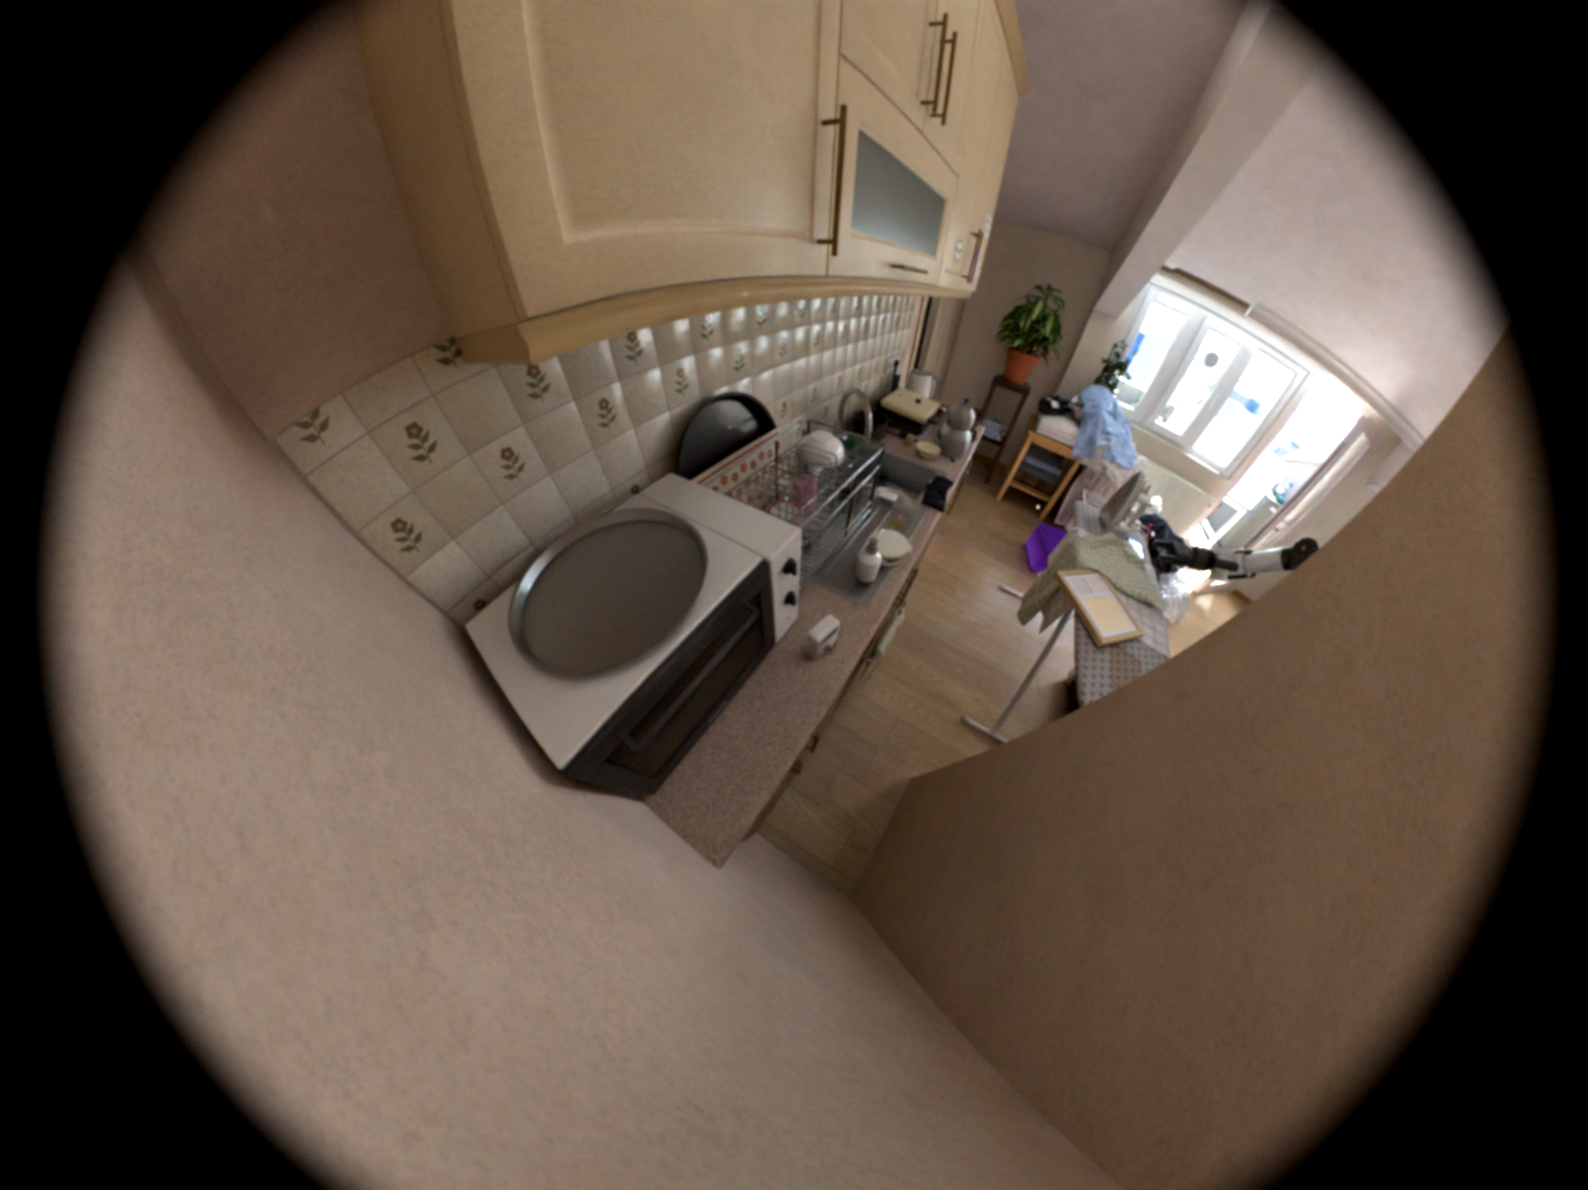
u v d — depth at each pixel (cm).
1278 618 18.3
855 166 30.4
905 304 132.2
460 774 18.4
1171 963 12.2
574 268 17.4
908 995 33.1
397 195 11.8
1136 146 52.4
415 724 17.7
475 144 7.1
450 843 12.3
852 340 111.3
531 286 15.9
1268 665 18.1
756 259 30.0
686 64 10.5
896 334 141.0
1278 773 13.0
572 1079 5.2
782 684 68.9
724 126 16.8
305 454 17.5
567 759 31.2
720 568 49.1
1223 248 65.0
